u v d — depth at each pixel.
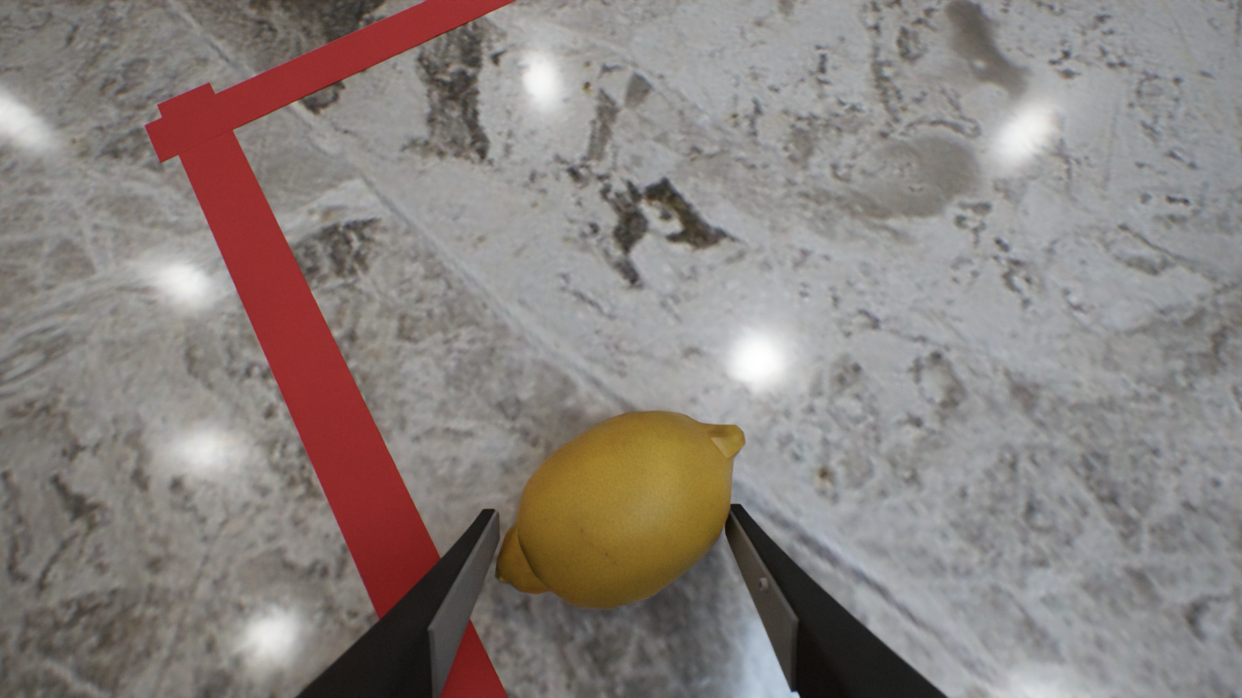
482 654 0.164
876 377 0.192
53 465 0.186
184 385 0.195
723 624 0.166
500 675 0.162
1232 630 0.163
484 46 0.249
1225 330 0.196
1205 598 0.166
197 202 0.222
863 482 0.180
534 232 0.215
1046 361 0.193
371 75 0.244
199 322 0.204
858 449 0.183
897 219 0.214
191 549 0.176
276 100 0.240
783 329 0.199
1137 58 0.240
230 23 0.257
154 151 0.232
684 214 0.216
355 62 0.247
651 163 0.225
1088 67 0.239
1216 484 0.178
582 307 0.203
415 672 0.093
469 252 0.212
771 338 0.198
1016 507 0.176
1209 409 0.186
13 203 0.224
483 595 0.170
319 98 0.240
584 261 0.210
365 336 0.201
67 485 0.184
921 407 0.188
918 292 0.203
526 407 0.190
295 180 0.225
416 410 0.191
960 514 0.176
